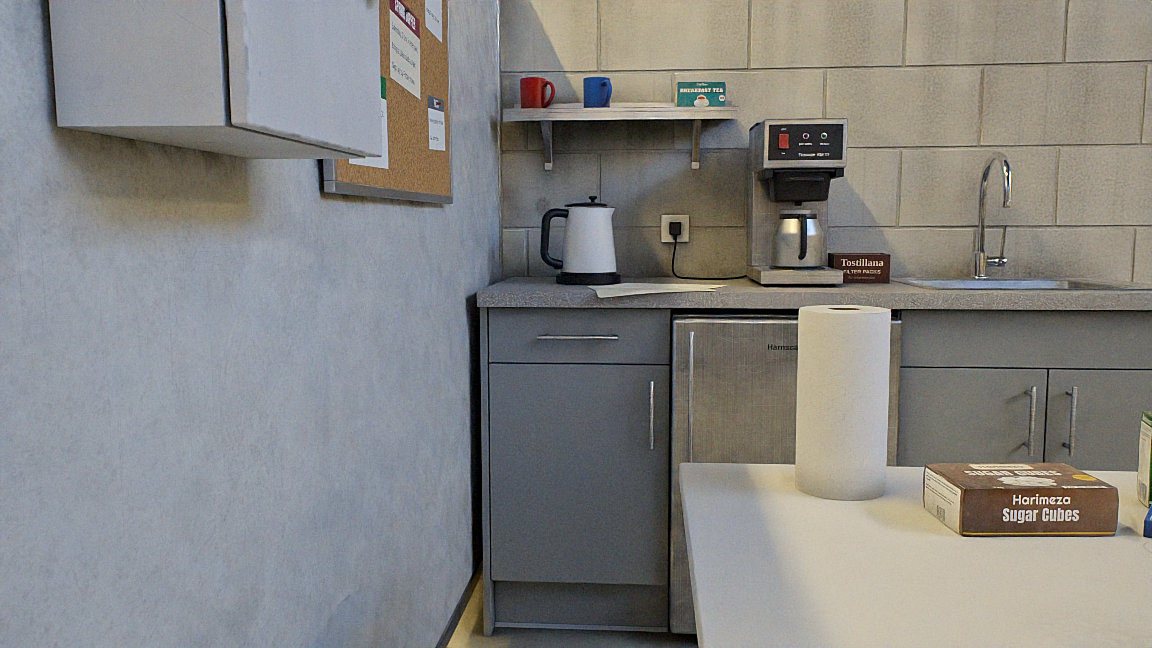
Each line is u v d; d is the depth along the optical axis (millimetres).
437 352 2064
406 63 1706
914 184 2849
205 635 993
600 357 2390
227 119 723
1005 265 2774
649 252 2931
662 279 2823
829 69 2836
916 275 2878
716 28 2844
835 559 959
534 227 2954
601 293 2314
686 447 2358
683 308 2536
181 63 715
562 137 2914
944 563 949
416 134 1787
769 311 2446
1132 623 810
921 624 806
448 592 2198
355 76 970
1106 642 774
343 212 1425
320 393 1330
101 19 716
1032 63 2789
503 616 2552
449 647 2432
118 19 715
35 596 719
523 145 2925
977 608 839
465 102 2360
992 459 2343
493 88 2780
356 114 974
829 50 2826
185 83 716
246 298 1085
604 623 2532
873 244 2877
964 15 2787
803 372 1183
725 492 1196
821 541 1013
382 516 1646
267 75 748
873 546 998
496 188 2845
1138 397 2301
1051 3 2766
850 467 1155
